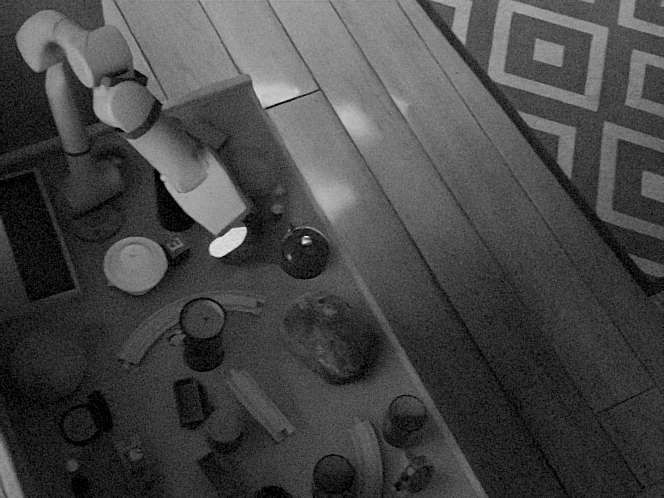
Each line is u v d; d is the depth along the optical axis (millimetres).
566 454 2489
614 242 2774
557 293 2691
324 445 1859
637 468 2489
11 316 1902
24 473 1772
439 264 2700
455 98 2957
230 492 1759
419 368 2558
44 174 2068
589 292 2701
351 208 2755
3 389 1856
